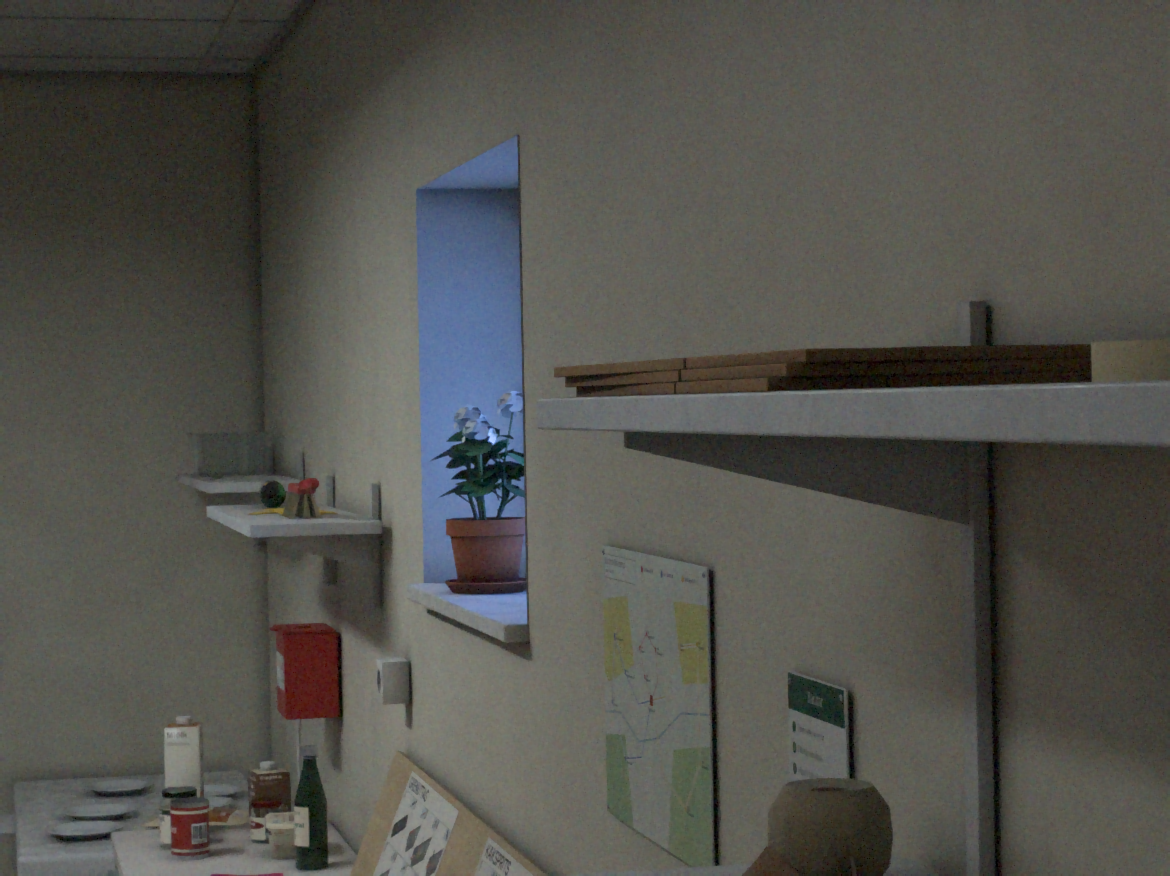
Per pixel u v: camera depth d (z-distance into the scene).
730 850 2.341
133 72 6.252
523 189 3.187
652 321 2.576
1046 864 1.630
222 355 6.331
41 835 5.388
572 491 2.953
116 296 6.269
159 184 6.291
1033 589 1.641
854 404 1.119
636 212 2.630
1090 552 1.553
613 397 1.558
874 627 1.941
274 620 6.213
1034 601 1.639
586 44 2.833
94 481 6.261
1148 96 1.462
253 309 6.348
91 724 6.265
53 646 6.242
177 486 6.308
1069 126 1.570
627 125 2.659
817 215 2.053
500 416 4.017
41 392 6.230
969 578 1.705
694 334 2.422
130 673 6.286
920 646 1.845
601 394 1.654
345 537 4.430
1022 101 1.640
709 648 2.374
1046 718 1.625
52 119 6.230
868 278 1.937
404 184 4.105
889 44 1.880
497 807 3.447
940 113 1.782
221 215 6.327
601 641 2.827
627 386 1.574
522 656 3.258
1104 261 1.525
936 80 1.788
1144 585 1.481
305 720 5.621
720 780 2.369
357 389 4.693
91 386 6.258
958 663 1.772
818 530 2.069
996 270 1.689
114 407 6.271
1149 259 1.465
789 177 2.123
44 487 6.234
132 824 5.509
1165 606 1.455
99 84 6.255
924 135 1.814
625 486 2.702
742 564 2.283
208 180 6.319
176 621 6.311
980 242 1.715
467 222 4.001
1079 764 1.576
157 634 6.300
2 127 6.202
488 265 4.010
